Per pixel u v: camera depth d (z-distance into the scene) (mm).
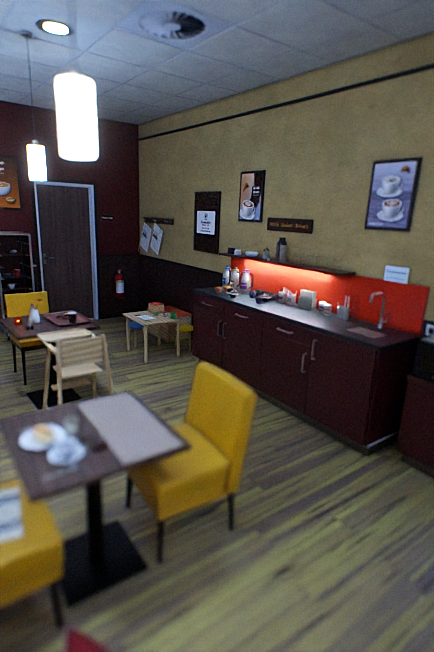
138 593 2006
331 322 3515
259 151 4396
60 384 3029
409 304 3262
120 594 1997
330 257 3826
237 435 2235
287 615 1929
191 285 5794
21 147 5604
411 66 3046
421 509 2668
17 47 3511
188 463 2245
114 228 6619
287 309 3930
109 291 6818
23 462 1734
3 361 4846
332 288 3838
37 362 4856
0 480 2777
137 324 5524
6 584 1619
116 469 1711
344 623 1905
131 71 3965
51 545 1697
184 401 4016
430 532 2478
